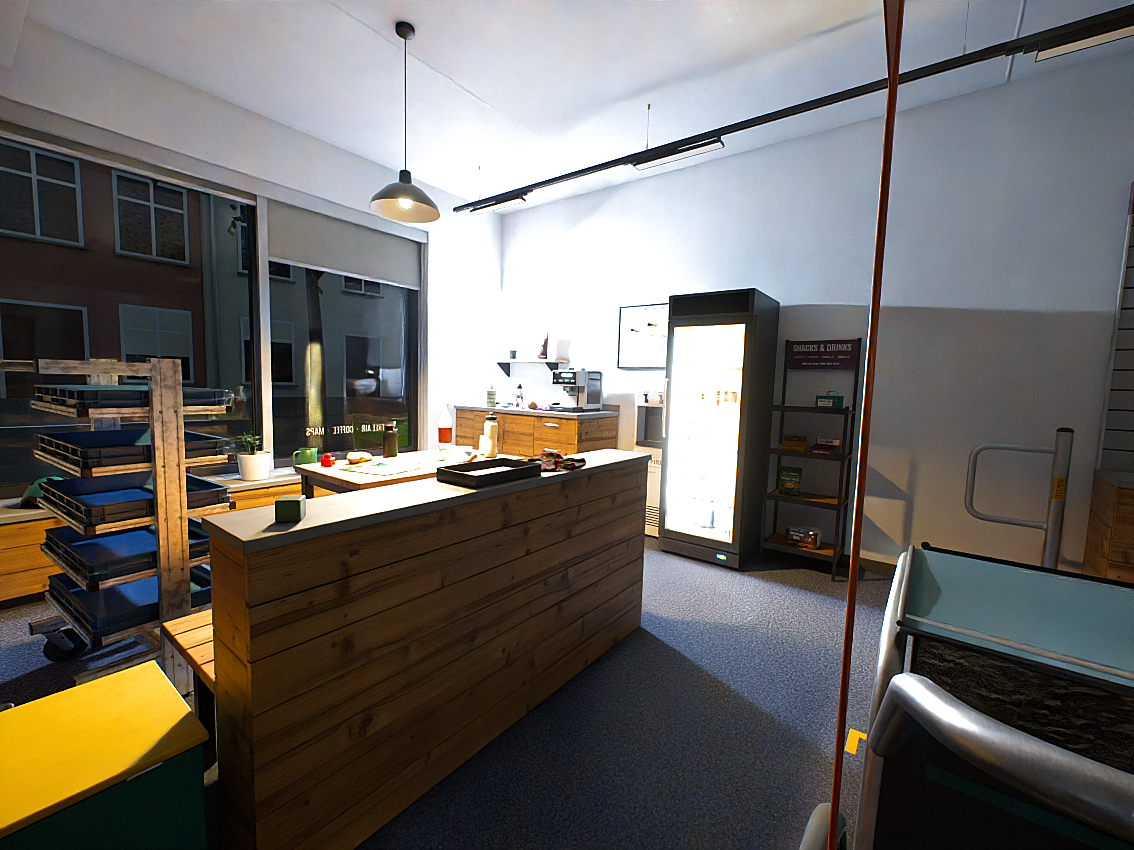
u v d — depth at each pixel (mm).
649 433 3766
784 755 1530
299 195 3396
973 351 2749
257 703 975
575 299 4418
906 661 2086
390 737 1239
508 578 1544
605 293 4219
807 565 3191
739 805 1342
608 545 2022
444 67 2617
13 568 2253
